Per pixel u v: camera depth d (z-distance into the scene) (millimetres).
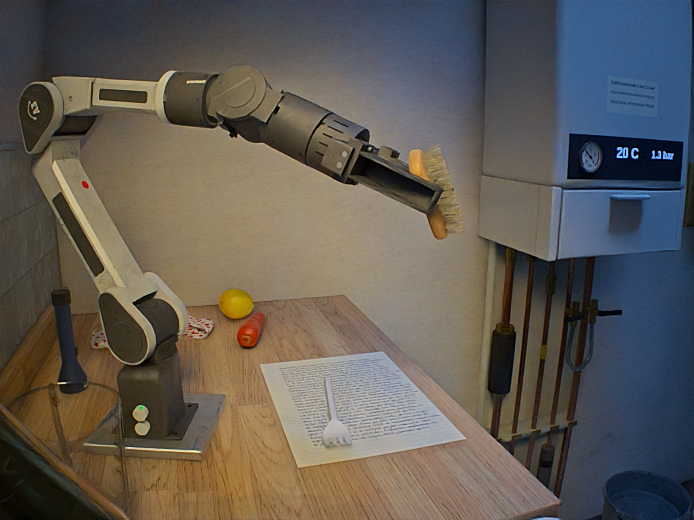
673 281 1591
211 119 551
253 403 741
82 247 608
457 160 1282
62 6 961
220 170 1129
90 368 830
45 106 559
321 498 539
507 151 1180
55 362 844
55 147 597
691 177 1503
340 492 550
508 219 1195
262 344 956
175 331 650
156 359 613
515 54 1116
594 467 1662
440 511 518
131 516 493
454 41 1219
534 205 1099
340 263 1250
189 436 625
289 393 772
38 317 869
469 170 1297
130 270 631
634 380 1627
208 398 723
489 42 1209
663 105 1078
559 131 1013
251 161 1144
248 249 1182
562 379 1527
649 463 1755
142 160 1078
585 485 1669
